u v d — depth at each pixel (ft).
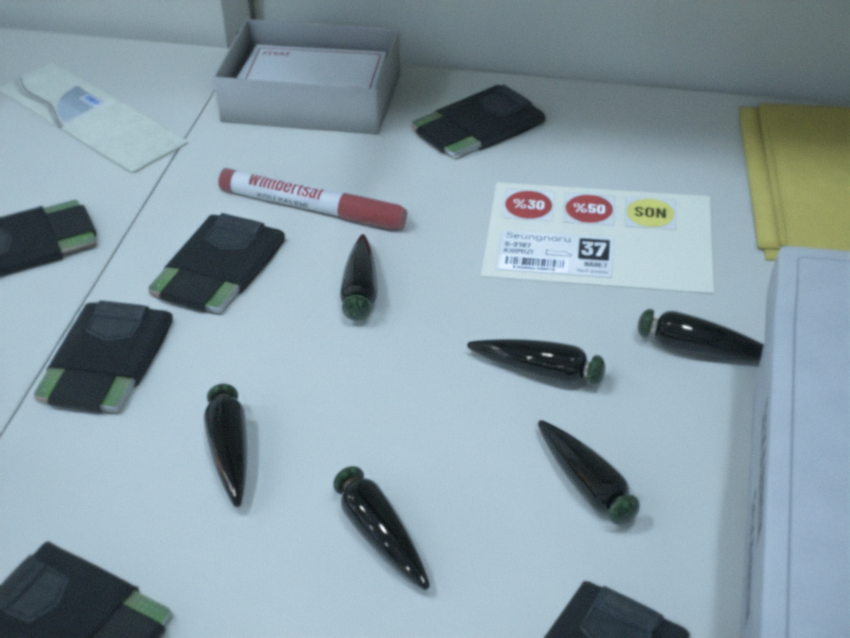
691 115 3.177
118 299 2.710
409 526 2.234
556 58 3.334
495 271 2.740
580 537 2.206
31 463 2.368
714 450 2.347
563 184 2.975
